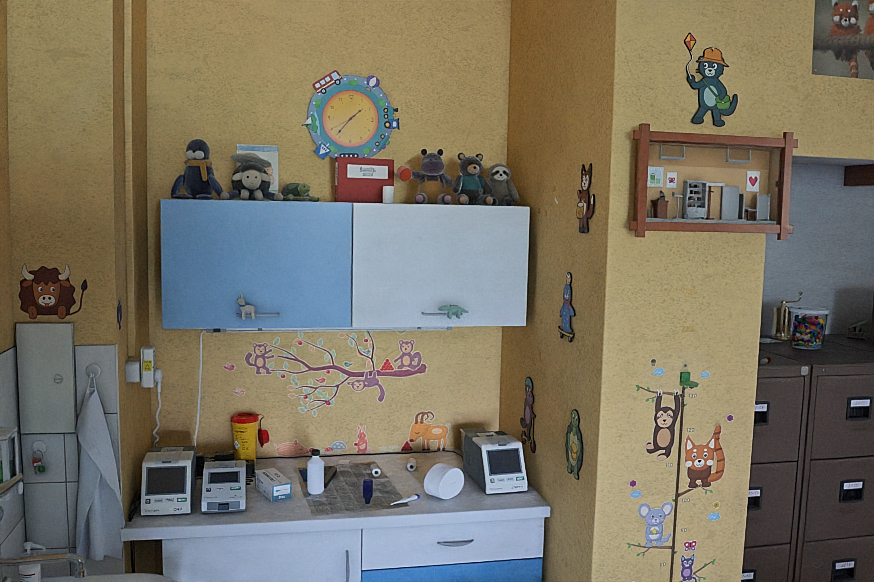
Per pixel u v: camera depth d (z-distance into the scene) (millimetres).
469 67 2942
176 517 2344
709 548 2260
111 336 2216
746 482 2261
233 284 2465
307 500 2514
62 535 2237
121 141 2282
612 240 2096
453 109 2947
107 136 2158
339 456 2974
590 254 2210
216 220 2435
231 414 2897
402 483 2695
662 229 2052
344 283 2536
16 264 2144
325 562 2397
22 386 2163
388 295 2570
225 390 2884
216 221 2435
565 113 2397
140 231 2621
